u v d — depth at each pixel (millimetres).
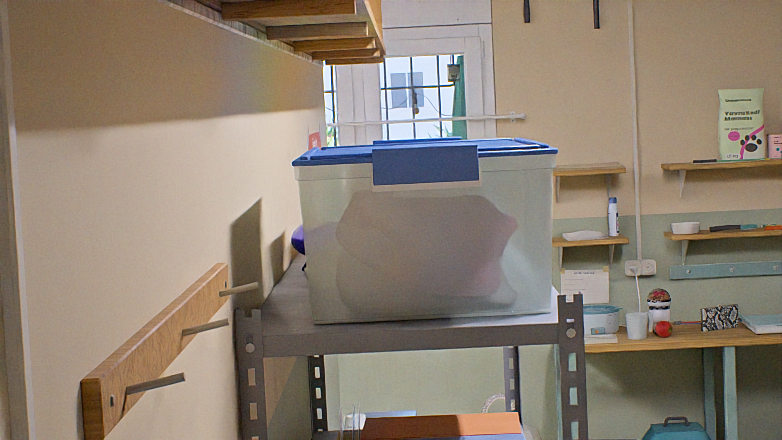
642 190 7024
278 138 3294
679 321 7012
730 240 7037
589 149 7013
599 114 7001
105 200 1390
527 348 7080
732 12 6963
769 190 7019
